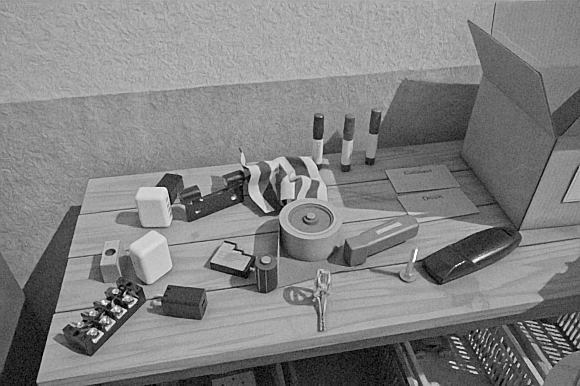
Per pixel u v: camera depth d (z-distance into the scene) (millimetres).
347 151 896
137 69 826
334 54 878
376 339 701
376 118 878
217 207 827
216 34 814
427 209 834
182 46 816
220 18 798
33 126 856
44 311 1160
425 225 804
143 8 766
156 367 604
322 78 904
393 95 957
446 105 997
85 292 688
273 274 664
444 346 1362
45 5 736
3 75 791
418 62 921
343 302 673
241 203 851
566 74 883
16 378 905
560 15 830
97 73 818
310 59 875
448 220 814
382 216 823
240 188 833
